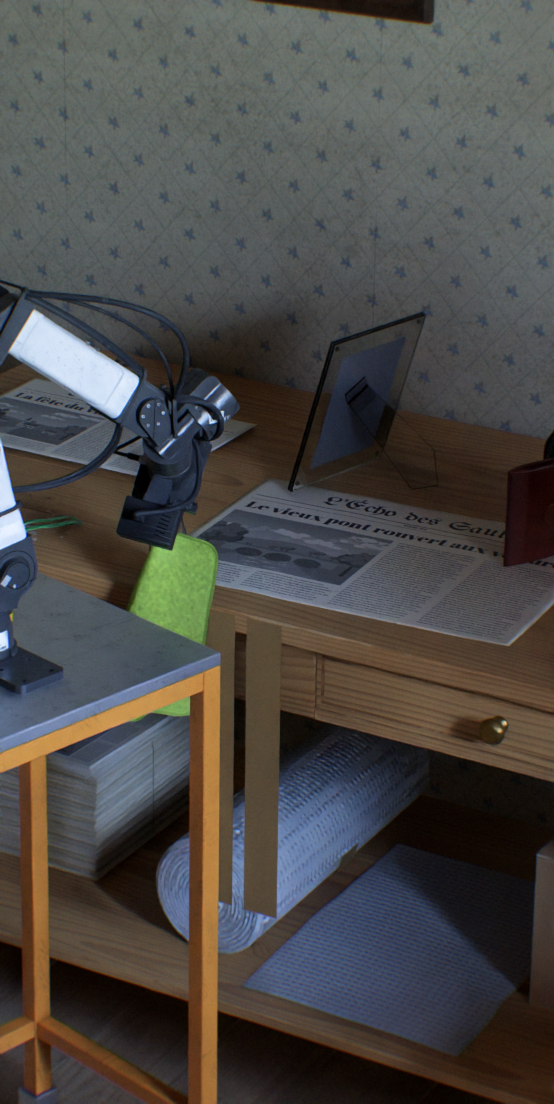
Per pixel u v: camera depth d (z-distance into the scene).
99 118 4.311
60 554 3.671
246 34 4.138
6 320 3.134
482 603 3.547
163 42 4.212
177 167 4.271
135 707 3.271
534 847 4.190
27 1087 3.826
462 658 3.398
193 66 4.200
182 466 3.361
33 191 4.415
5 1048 3.748
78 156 4.353
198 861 3.437
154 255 4.342
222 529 3.756
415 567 3.648
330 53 4.080
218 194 4.250
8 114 4.392
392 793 4.138
